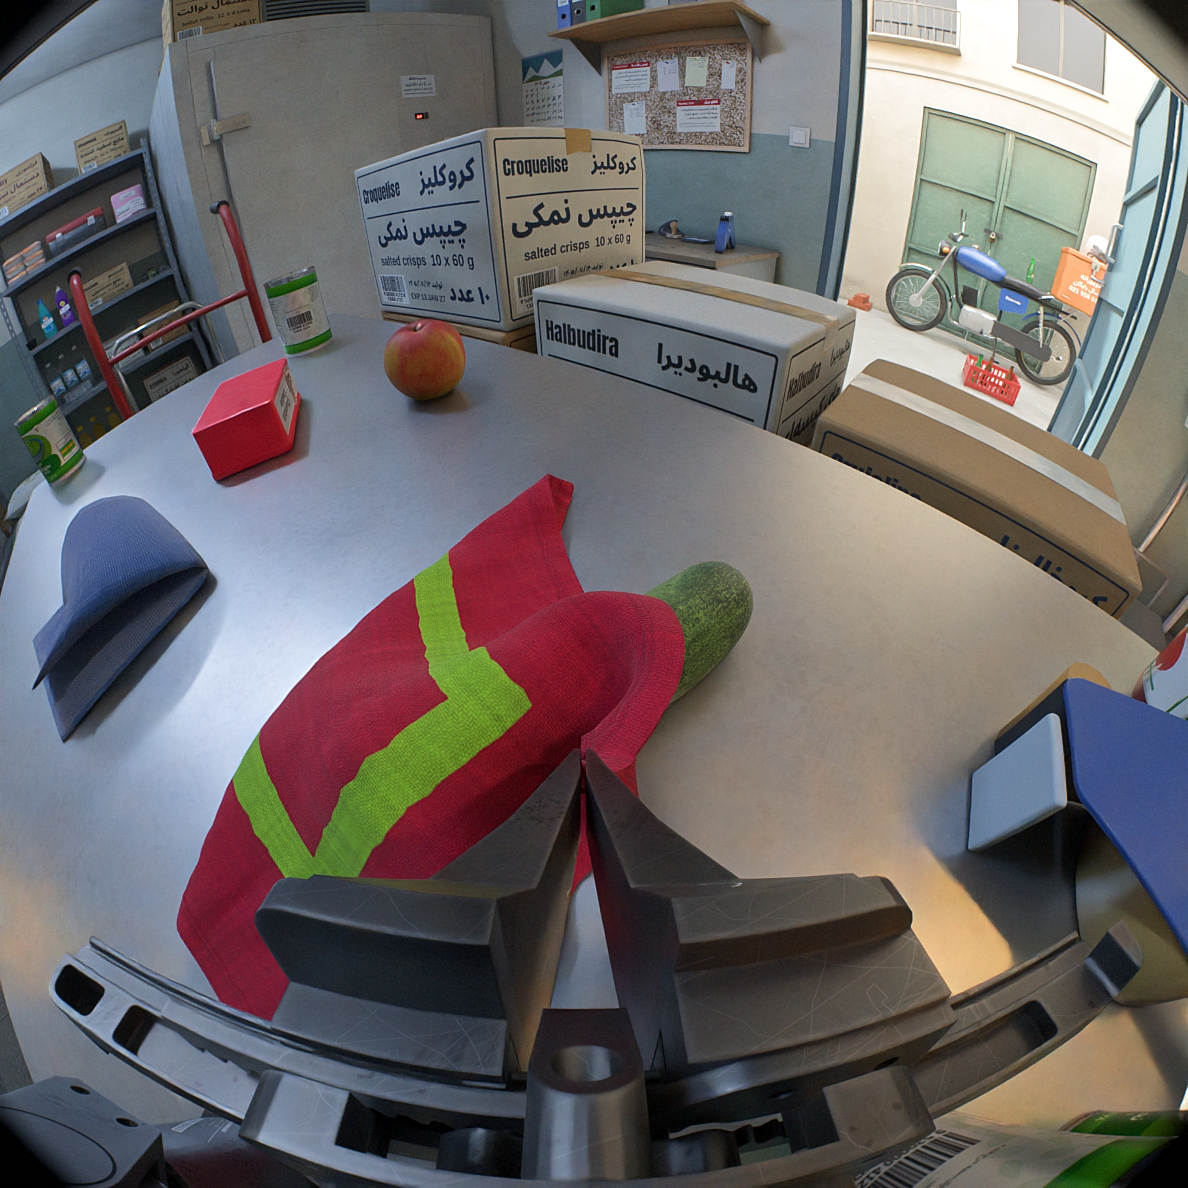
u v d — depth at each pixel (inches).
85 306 18.85
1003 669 7.26
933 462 12.87
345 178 60.95
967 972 3.98
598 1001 4.46
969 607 8.35
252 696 7.42
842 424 14.29
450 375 14.28
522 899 2.11
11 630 8.41
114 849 5.02
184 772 6.26
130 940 4.03
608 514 10.50
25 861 4.20
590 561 9.52
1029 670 7.17
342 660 6.88
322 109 48.91
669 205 69.39
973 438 14.22
